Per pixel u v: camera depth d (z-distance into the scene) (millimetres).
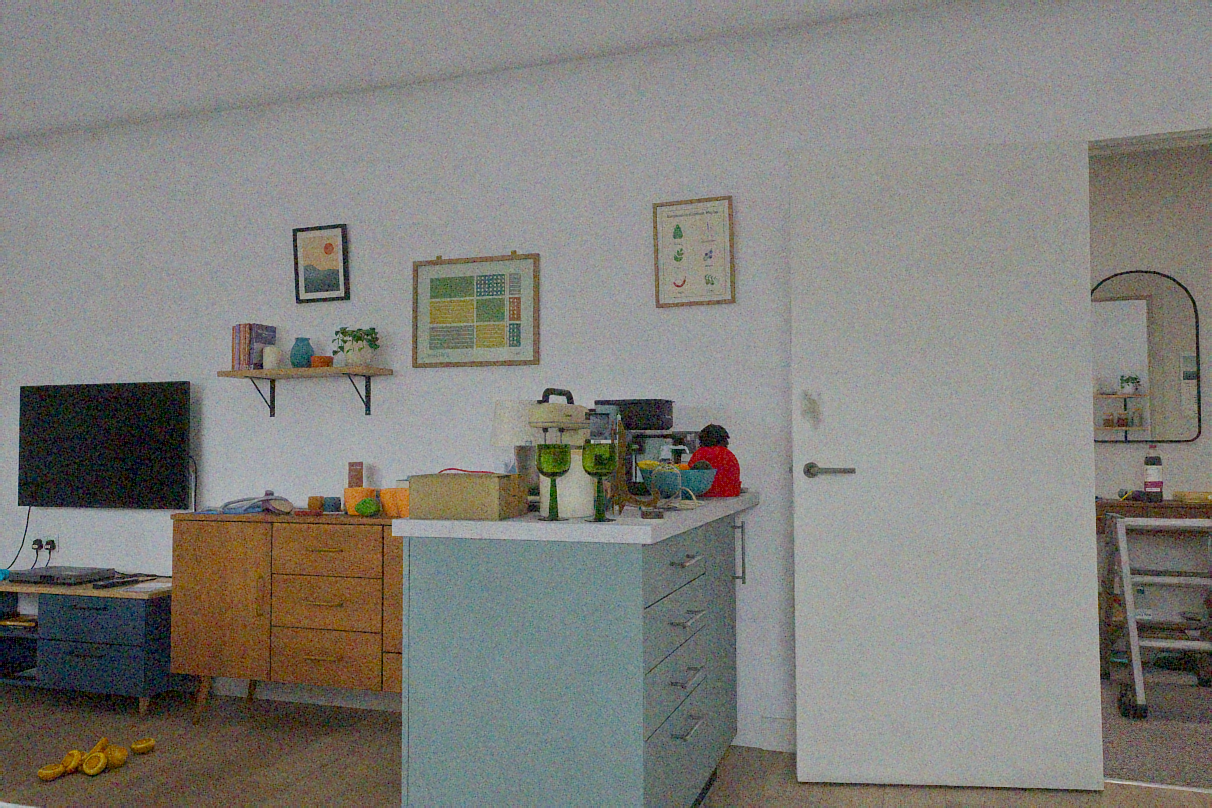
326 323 3958
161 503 4081
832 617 2965
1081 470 2929
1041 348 2949
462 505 2197
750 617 3335
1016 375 2952
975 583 2939
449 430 3752
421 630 2191
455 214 3773
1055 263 2955
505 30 3358
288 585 3463
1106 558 4101
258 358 3912
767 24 3322
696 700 2474
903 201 2994
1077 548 2922
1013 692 2920
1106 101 3015
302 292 3987
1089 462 2928
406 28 3341
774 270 3344
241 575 3533
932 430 2963
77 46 3503
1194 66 2939
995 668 2926
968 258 2974
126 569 4267
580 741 2054
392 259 3862
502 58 3601
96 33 3392
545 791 2078
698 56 3461
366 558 3358
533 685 2095
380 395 3862
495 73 3732
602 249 3561
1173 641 3717
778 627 3302
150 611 3720
